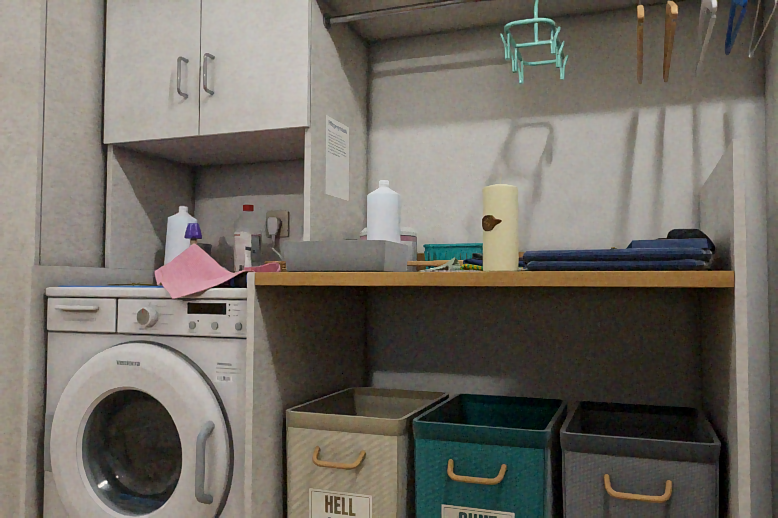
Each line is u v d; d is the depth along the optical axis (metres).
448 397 1.756
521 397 1.710
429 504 1.381
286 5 1.697
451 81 1.952
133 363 1.509
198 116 1.778
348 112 1.899
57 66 1.768
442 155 1.953
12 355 1.709
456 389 1.909
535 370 1.835
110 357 1.536
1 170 1.749
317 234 1.707
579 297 1.802
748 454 1.087
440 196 1.950
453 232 1.932
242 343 1.468
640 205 1.758
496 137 1.899
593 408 1.647
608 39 1.803
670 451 1.222
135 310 1.563
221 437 1.444
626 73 1.784
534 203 1.854
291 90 1.682
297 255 1.463
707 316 1.537
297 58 1.680
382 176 2.016
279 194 2.137
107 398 1.563
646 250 1.187
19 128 1.733
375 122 2.031
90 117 1.874
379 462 1.422
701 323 1.681
